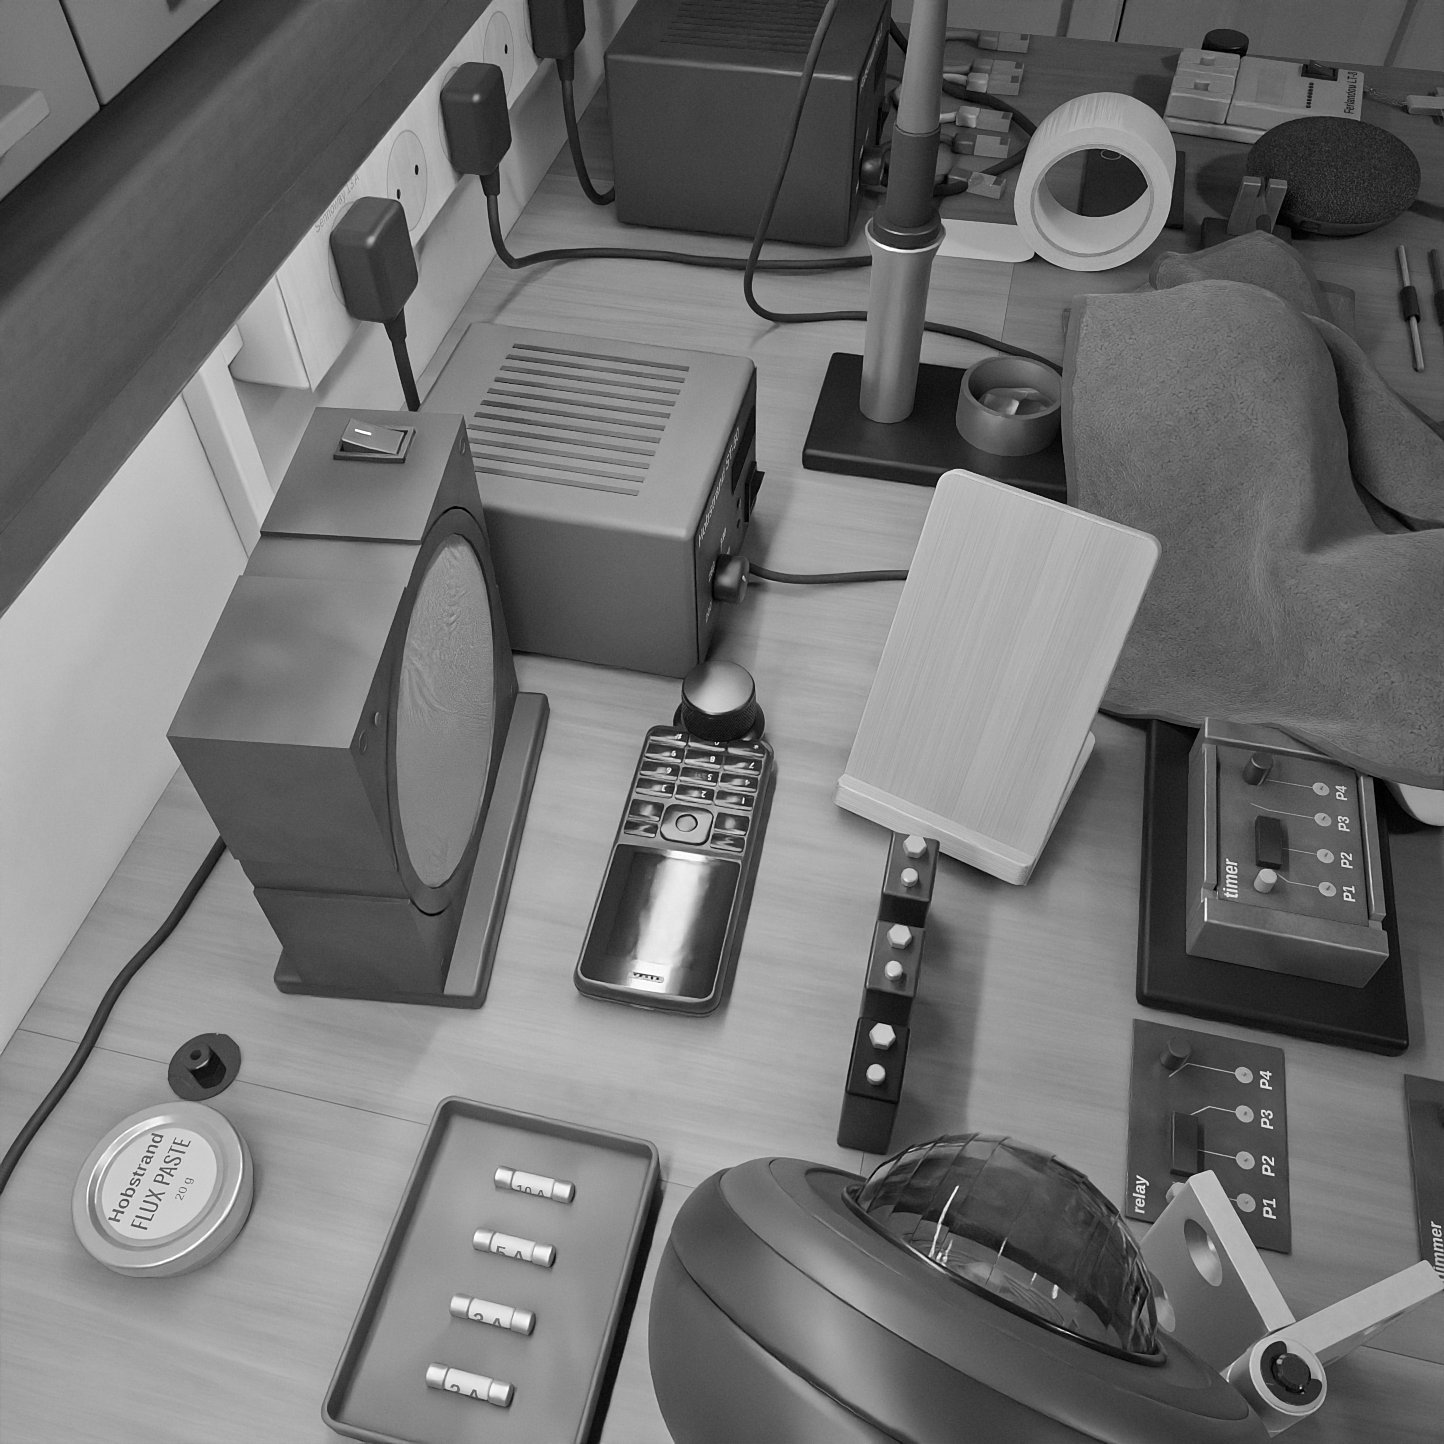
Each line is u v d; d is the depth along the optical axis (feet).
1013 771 1.564
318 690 1.162
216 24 0.608
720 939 1.508
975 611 1.530
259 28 0.604
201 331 0.637
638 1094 1.442
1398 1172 1.378
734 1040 1.481
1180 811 1.632
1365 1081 1.442
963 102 2.863
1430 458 1.822
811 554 1.976
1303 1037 1.467
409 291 1.763
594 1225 1.347
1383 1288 1.073
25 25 0.491
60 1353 1.283
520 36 2.160
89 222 0.503
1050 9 4.987
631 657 1.786
